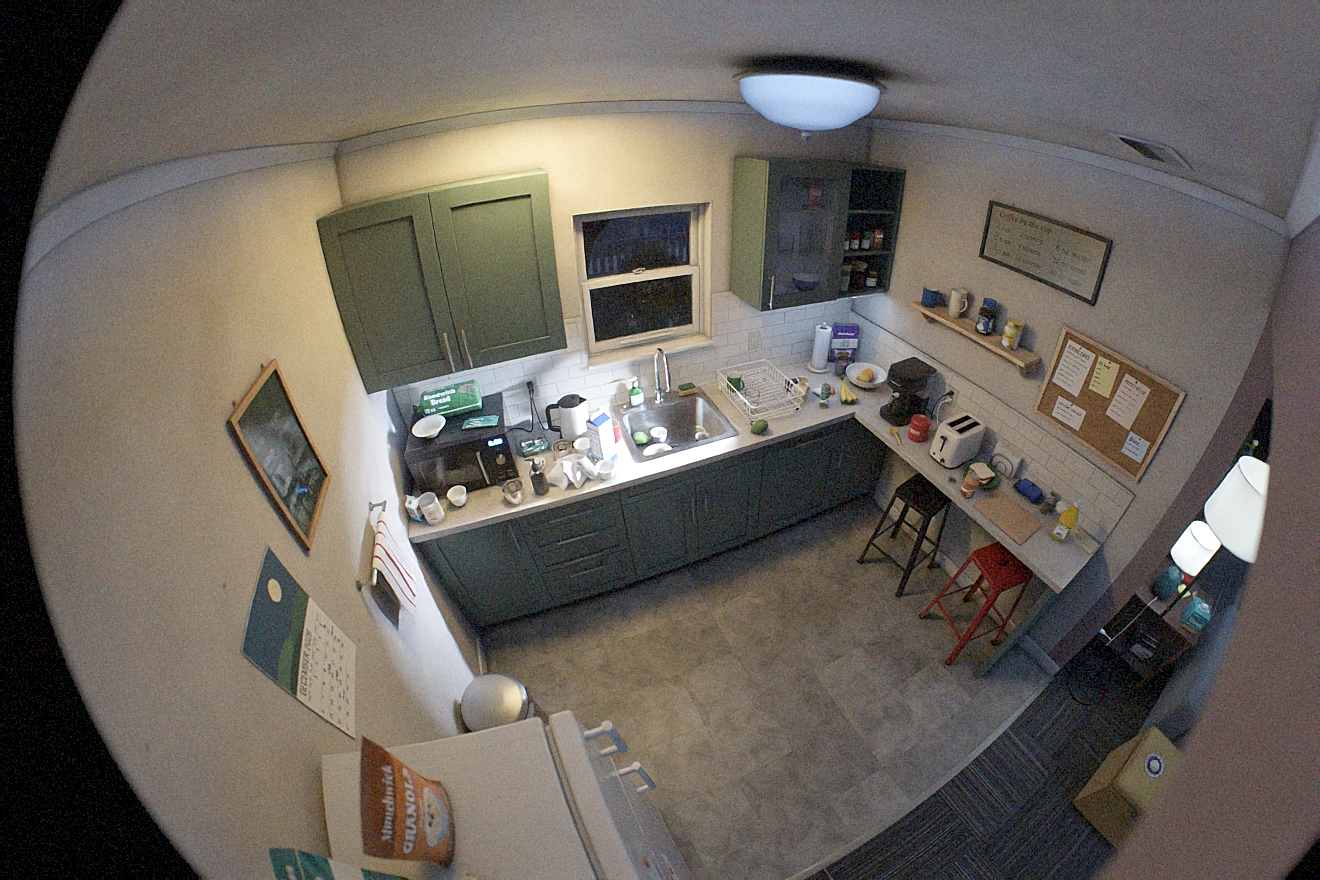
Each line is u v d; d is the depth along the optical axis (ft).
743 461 7.531
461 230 4.552
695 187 6.764
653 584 8.112
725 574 8.413
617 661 6.666
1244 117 0.810
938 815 4.380
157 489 1.013
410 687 3.372
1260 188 1.727
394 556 3.922
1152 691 5.259
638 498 6.790
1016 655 6.593
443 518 5.347
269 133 1.759
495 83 2.624
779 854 4.085
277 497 2.235
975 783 4.720
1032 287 5.710
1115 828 3.103
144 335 1.017
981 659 6.630
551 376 7.125
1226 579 6.940
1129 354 4.559
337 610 2.655
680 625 7.387
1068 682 5.877
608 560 7.149
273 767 1.046
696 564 8.589
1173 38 0.608
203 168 1.403
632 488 6.669
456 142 4.767
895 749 5.402
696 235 7.588
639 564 7.557
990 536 7.278
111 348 0.729
